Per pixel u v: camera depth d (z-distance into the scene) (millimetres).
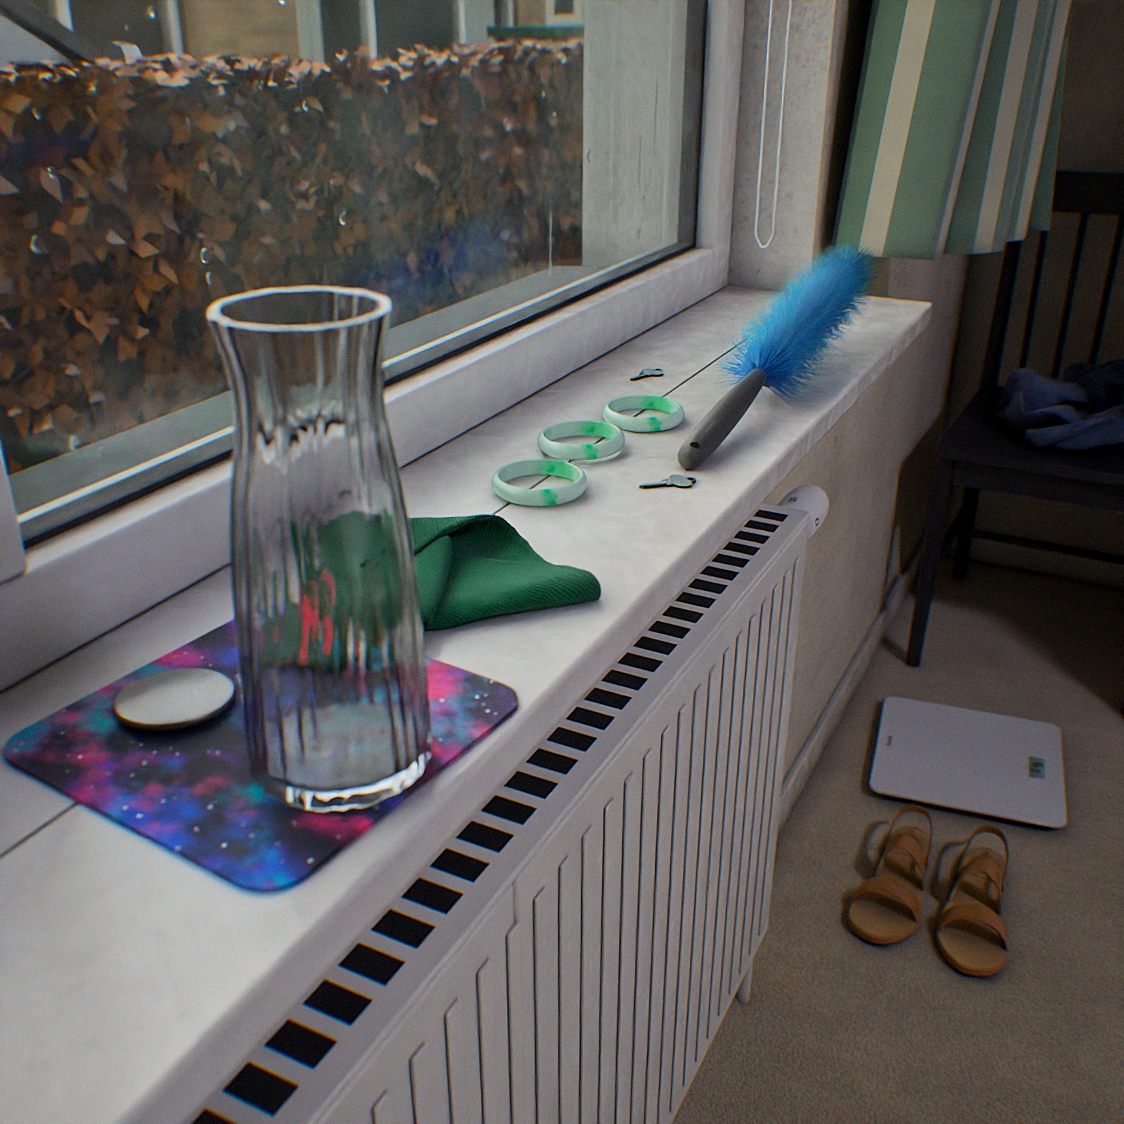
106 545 612
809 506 1217
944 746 1966
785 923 1618
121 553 622
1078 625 2402
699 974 1119
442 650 610
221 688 561
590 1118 895
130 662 599
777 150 1323
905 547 2446
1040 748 1961
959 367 2545
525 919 696
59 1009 391
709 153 1304
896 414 2043
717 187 1316
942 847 1765
